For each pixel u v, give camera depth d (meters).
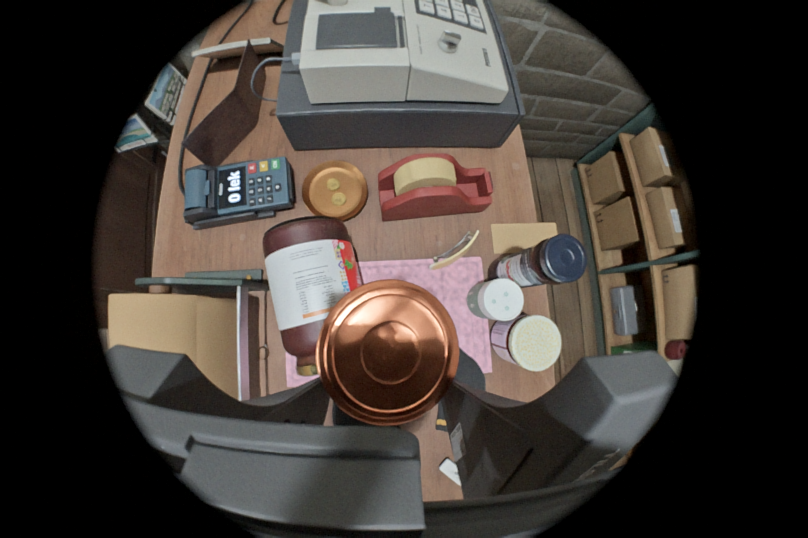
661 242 0.979
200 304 0.263
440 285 0.409
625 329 1.184
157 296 0.225
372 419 0.114
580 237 1.436
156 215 1.119
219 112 0.355
